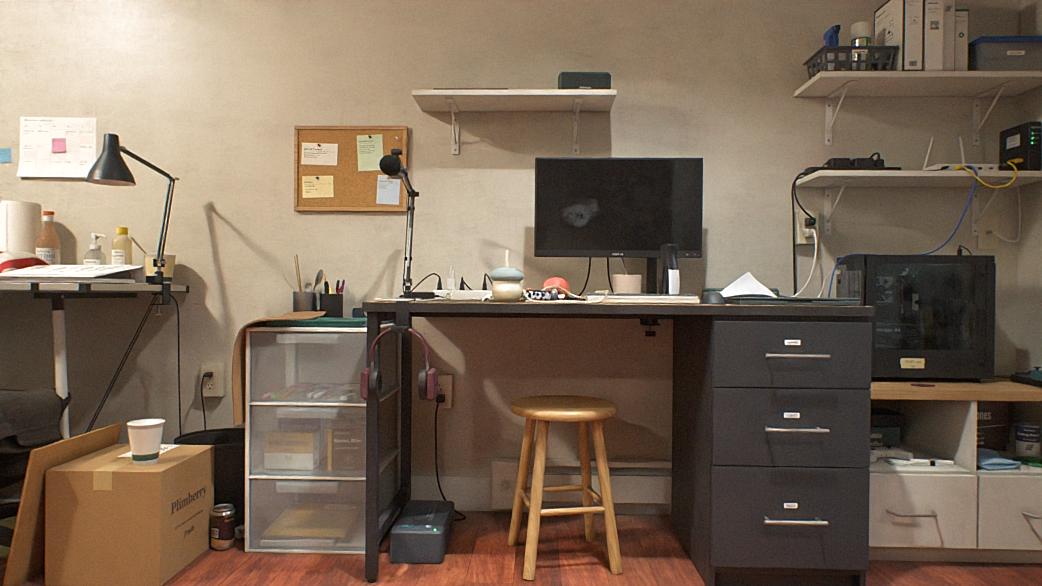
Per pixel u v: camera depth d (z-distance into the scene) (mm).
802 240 2283
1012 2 2291
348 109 2363
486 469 2357
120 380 2395
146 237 2388
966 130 2298
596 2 2334
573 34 2337
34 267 2049
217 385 2348
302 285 2372
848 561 1695
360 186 2351
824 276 2317
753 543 1702
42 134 2396
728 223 2325
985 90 2219
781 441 1698
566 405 1887
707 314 1699
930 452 2098
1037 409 2154
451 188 2354
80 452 1857
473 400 2357
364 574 1811
